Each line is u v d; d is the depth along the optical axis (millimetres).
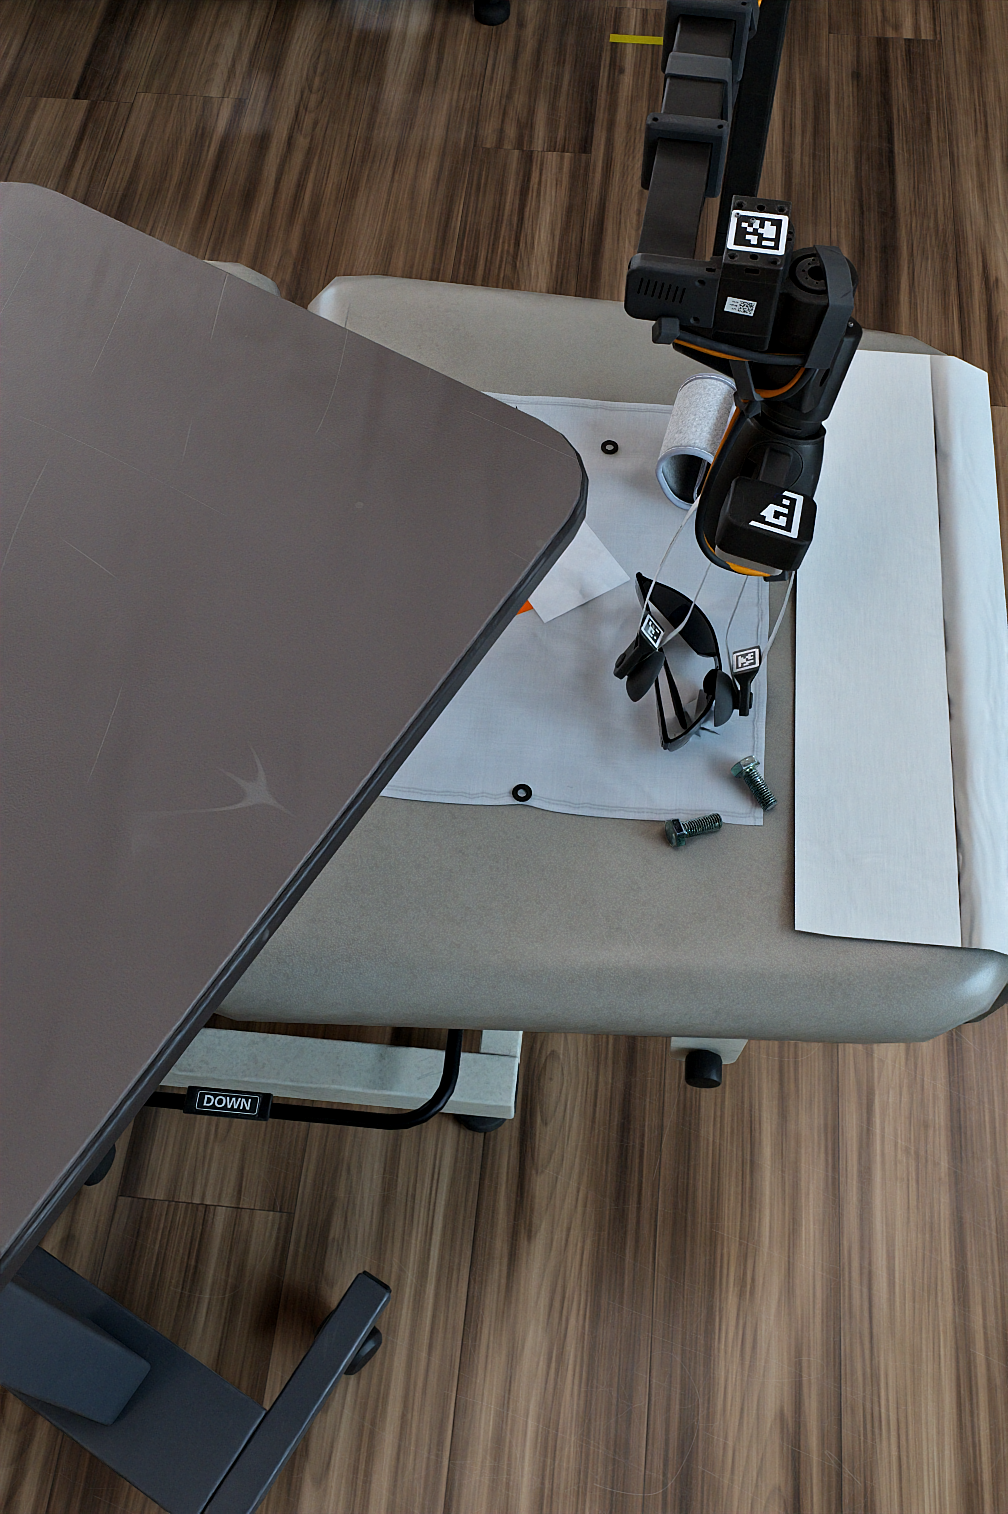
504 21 2386
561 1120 1513
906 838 1013
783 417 880
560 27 2384
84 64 2344
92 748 624
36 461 701
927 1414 1376
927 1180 1481
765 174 2210
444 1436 1369
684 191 816
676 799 1030
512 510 685
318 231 2155
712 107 848
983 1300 1425
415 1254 1449
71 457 702
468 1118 1490
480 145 2245
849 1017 974
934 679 1077
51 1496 1346
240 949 582
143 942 580
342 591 663
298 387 723
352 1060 1447
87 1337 1125
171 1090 1530
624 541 1140
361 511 685
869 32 2374
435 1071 1441
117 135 2261
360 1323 1334
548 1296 1429
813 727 1056
